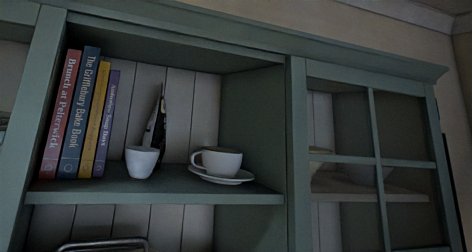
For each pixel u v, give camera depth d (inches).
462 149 49.31
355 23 47.88
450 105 51.34
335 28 45.80
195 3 37.44
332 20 46.04
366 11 49.75
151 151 22.91
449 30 56.56
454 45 56.25
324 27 44.96
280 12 42.43
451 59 55.24
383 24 50.51
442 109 50.21
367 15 49.57
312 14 44.75
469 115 52.00
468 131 51.24
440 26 55.61
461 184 46.86
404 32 52.10
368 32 48.47
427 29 54.98
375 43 48.38
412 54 51.25
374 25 49.54
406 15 52.46
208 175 22.03
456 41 56.07
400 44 50.76
